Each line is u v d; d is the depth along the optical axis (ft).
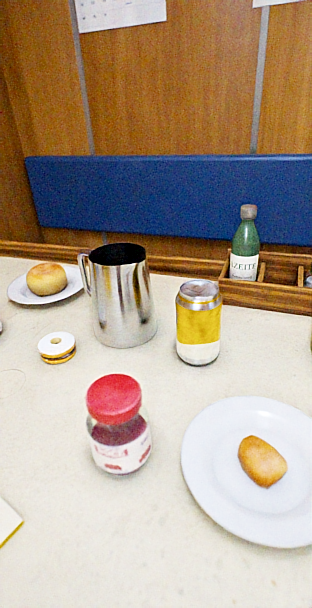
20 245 3.052
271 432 1.327
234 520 1.022
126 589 0.953
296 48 3.114
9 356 1.863
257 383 1.580
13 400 1.586
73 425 1.443
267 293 2.021
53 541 1.068
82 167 4.311
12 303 2.355
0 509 1.142
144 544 1.045
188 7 3.239
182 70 3.519
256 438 1.236
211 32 3.274
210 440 1.285
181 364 1.722
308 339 1.827
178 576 0.971
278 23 3.070
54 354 1.742
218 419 1.342
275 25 3.084
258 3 3.038
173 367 1.707
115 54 3.663
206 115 3.653
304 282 2.100
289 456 1.237
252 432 1.332
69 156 4.347
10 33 3.936
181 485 1.194
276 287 1.981
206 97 3.567
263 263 2.232
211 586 0.946
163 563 1.000
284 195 3.642
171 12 3.305
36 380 1.690
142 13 3.380
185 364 1.720
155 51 3.518
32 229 5.073
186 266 2.559
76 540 1.066
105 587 0.960
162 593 0.940
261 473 1.130
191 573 0.975
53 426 1.445
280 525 1.004
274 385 1.563
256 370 1.653
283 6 3.001
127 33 3.525
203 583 0.953
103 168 4.218
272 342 1.824
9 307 2.311
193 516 1.105
